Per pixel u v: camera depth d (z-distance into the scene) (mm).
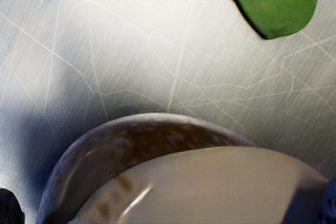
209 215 102
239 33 145
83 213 100
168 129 112
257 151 111
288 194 113
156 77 149
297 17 140
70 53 149
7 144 155
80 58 149
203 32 146
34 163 156
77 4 146
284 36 145
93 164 110
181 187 100
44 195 124
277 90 148
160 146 108
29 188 157
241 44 146
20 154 155
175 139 110
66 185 113
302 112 149
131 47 147
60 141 154
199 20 145
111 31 147
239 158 107
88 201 101
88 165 111
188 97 150
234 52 146
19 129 154
